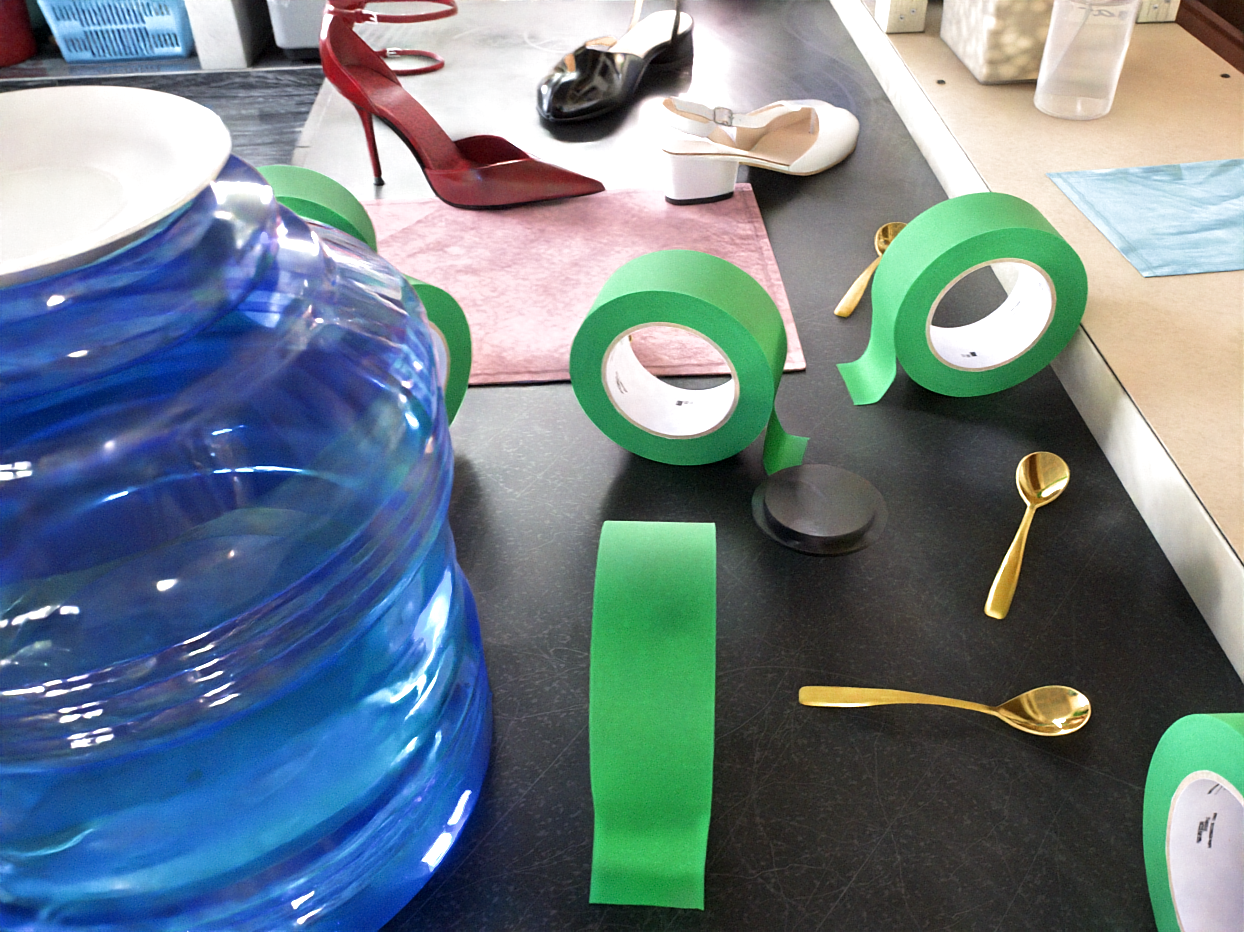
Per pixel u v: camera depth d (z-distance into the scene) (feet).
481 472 2.274
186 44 11.596
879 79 3.850
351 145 3.559
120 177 1.199
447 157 3.226
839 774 1.694
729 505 2.176
